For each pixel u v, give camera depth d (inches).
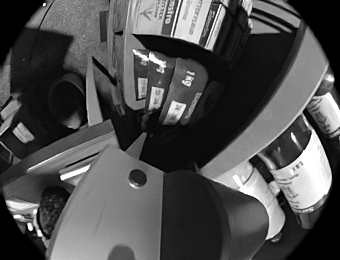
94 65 21.97
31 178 2.21
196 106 10.18
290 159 2.35
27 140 10.58
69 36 10.87
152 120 17.72
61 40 10.02
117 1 8.09
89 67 12.91
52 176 3.61
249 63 12.24
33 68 8.12
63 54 13.17
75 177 3.83
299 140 2.01
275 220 2.93
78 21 9.36
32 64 7.20
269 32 5.91
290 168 2.30
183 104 9.43
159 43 11.51
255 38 8.70
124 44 9.26
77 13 7.33
